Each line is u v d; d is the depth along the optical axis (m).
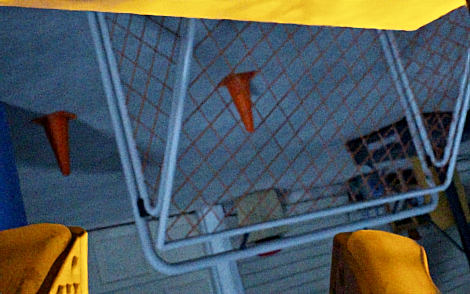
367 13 0.448
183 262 1.635
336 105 4.105
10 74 2.277
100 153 3.658
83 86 2.582
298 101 3.745
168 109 3.198
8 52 2.105
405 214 2.218
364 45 3.065
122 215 6.057
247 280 7.002
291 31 2.623
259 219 6.800
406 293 0.095
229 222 7.104
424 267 0.106
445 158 2.334
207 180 5.480
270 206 6.940
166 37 2.337
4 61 2.162
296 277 7.428
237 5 0.377
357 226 2.056
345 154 6.182
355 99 4.089
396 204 2.172
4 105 2.547
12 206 2.359
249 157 4.997
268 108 3.713
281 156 5.338
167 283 6.676
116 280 6.357
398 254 0.106
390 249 0.106
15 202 2.383
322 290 7.611
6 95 2.453
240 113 2.968
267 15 0.403
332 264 0.114
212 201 6.807
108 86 1.670
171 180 1.524
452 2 0.474
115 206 5.478
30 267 0.097
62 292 0.096
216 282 6.999
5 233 0.106
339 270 0.108
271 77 3.153
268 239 6.850
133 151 1.615
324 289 7.634
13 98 2.502
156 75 2.688
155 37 2.311
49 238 0.104
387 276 0.099
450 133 2.318
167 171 1.520
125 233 6.577
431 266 8.945
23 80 2.359
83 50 2.250
